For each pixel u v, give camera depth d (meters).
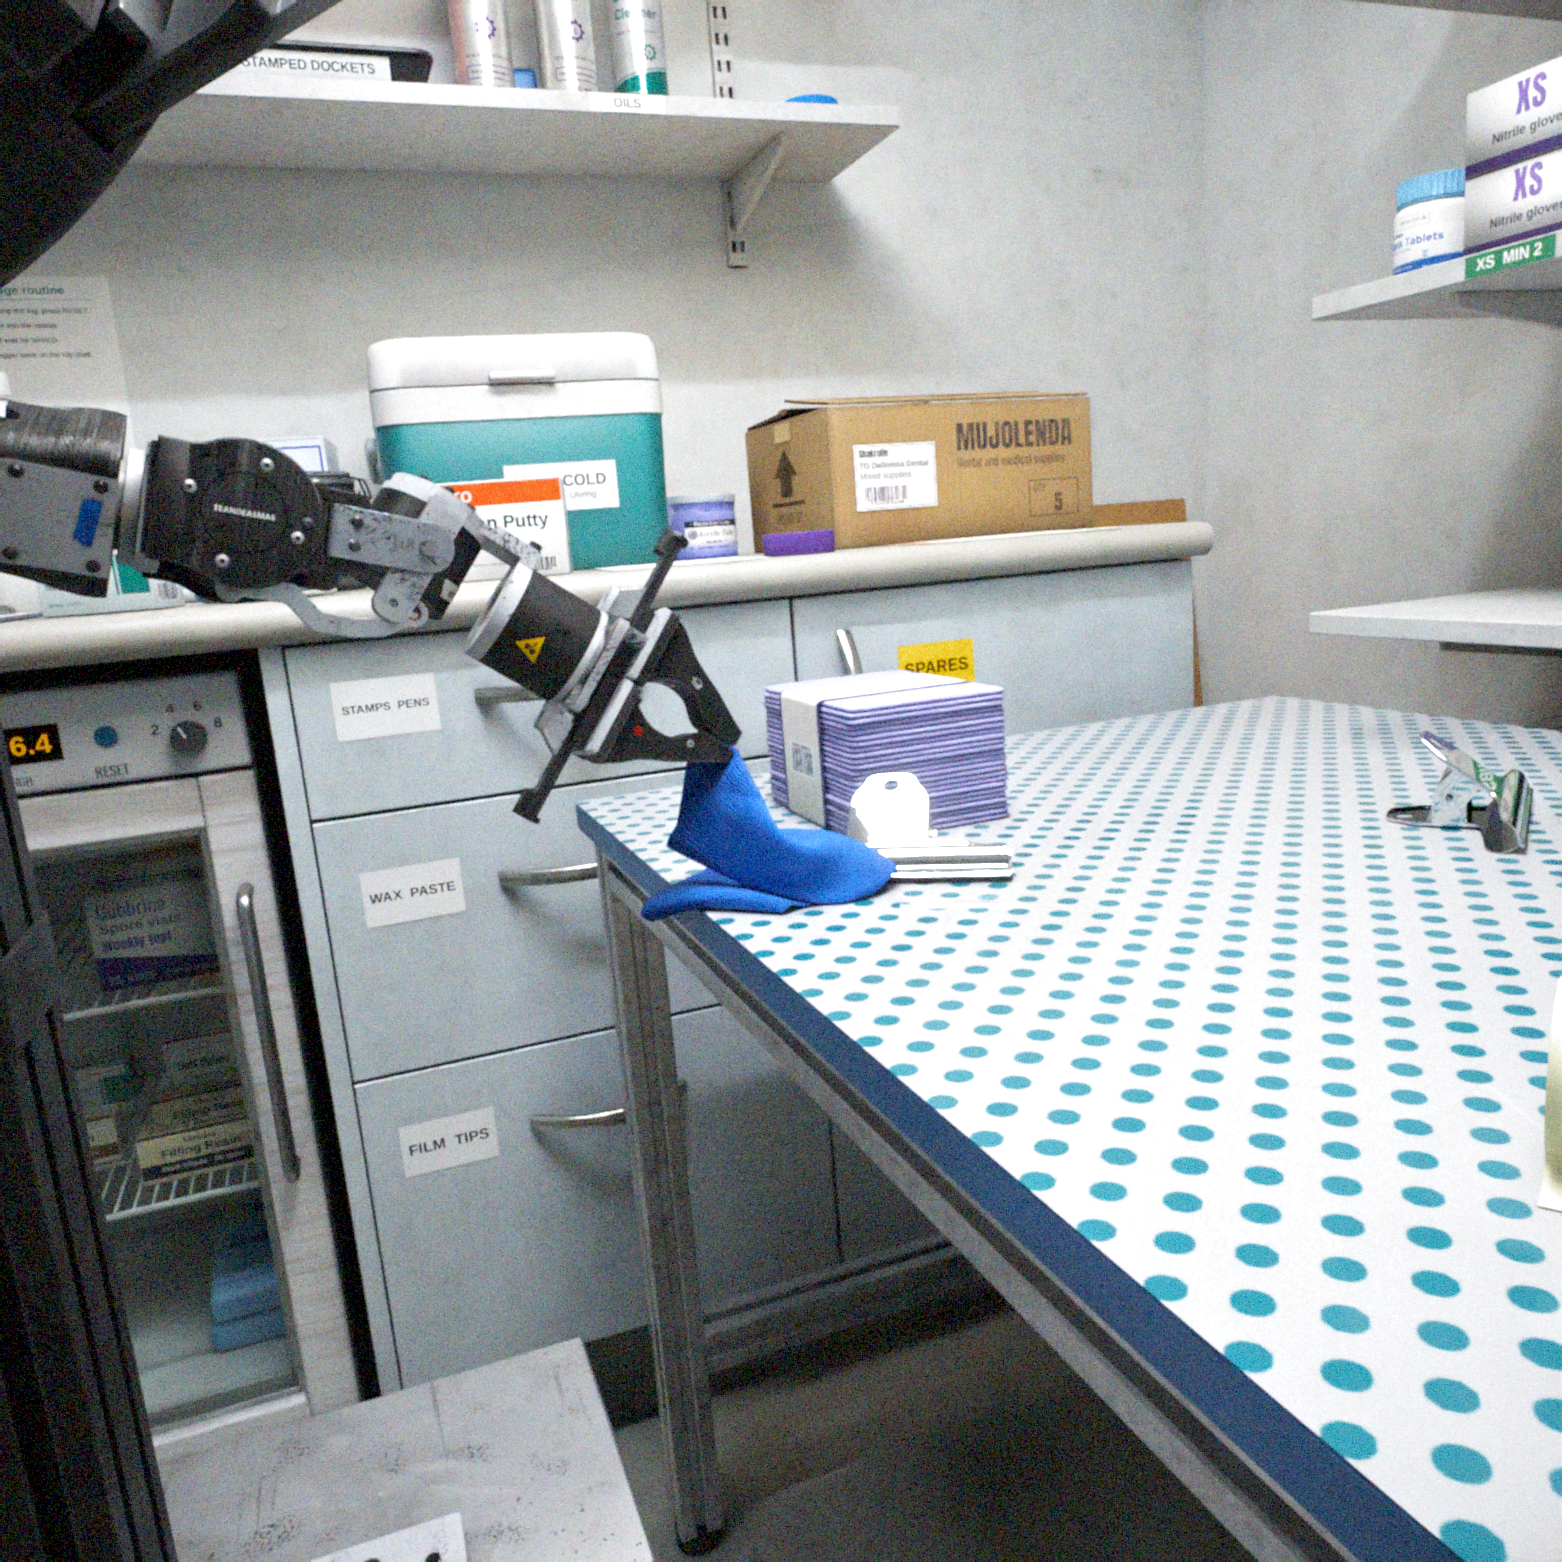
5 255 0.156
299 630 0.979
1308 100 1.687
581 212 1.571
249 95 1.211
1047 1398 1.262
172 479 0.514
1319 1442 0.264
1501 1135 0.379
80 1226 0.369
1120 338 1.887
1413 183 1.164
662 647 0.638
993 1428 1.226
